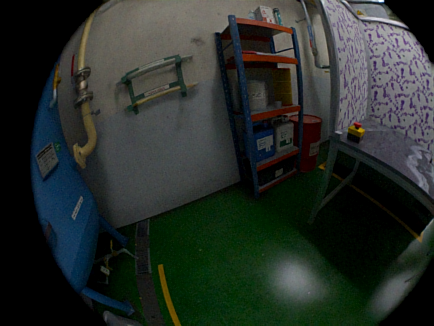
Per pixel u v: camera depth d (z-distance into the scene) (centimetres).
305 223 91.1
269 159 112.3
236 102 108.2
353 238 65.7
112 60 41.4
